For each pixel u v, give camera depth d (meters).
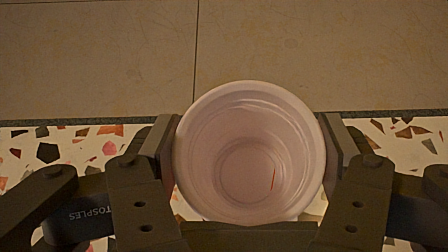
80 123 0.532
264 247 0.086
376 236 0.079
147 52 1.630
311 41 1.627
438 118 0.516
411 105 1.466
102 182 0.118
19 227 0.093
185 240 0.075
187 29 1.682
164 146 0.132
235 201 0.194
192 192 0.142
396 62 1.562
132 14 1.735
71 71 1.597
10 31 1.712
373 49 1.597
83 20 1.728
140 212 0.087
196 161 0.163
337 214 0.085
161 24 1.701
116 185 0.107
